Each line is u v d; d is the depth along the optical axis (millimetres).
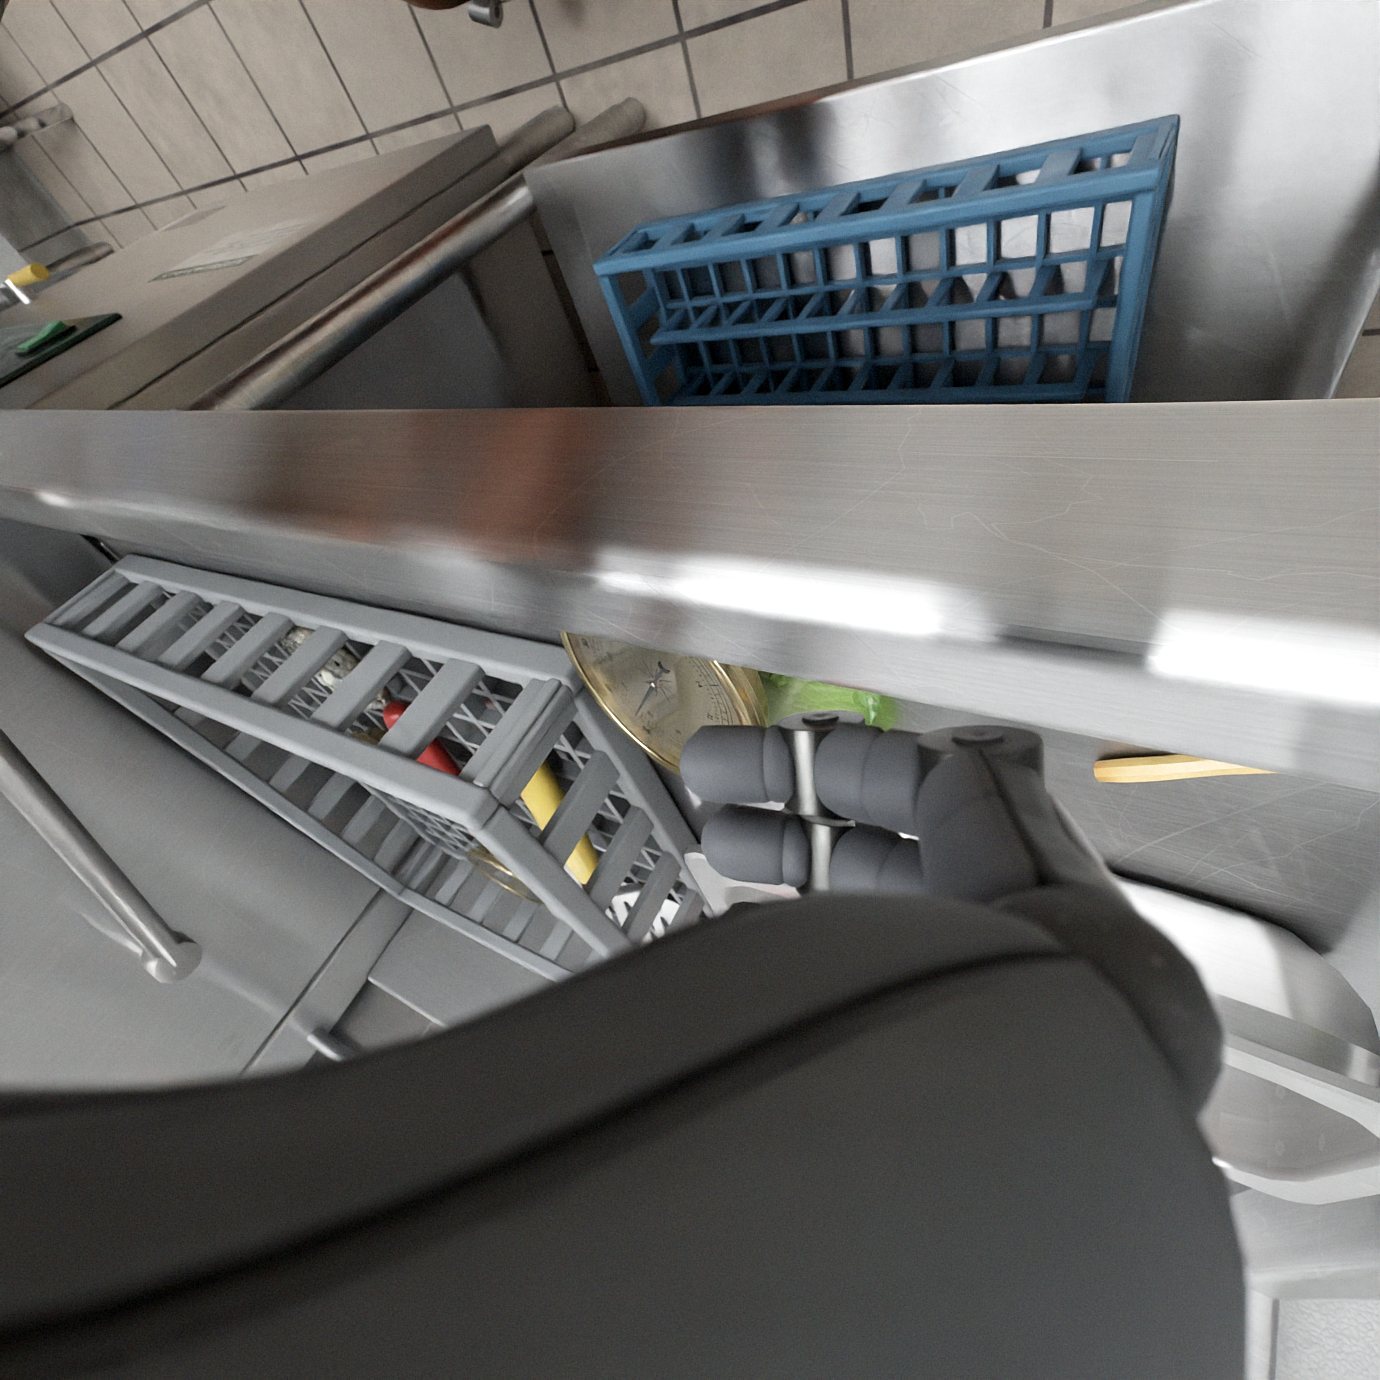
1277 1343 527
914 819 78
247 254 736
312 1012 891
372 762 336
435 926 965
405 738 345
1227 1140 306
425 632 393
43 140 1566
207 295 654
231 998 801
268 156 1307
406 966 937
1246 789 216
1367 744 120
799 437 199
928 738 78
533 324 972
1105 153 546
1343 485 135
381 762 334
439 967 922
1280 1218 466
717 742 95
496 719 454
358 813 825
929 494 167
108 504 344
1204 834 241
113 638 639
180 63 1243
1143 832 256
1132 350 638
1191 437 154
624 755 389
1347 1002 232
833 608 159
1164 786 232
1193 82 514
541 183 798
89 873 633
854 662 167
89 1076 695
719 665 237
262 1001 834
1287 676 119
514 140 930
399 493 249
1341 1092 202
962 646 147
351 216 739
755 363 841
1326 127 502
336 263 736
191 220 1079
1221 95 513
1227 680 124
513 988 874
